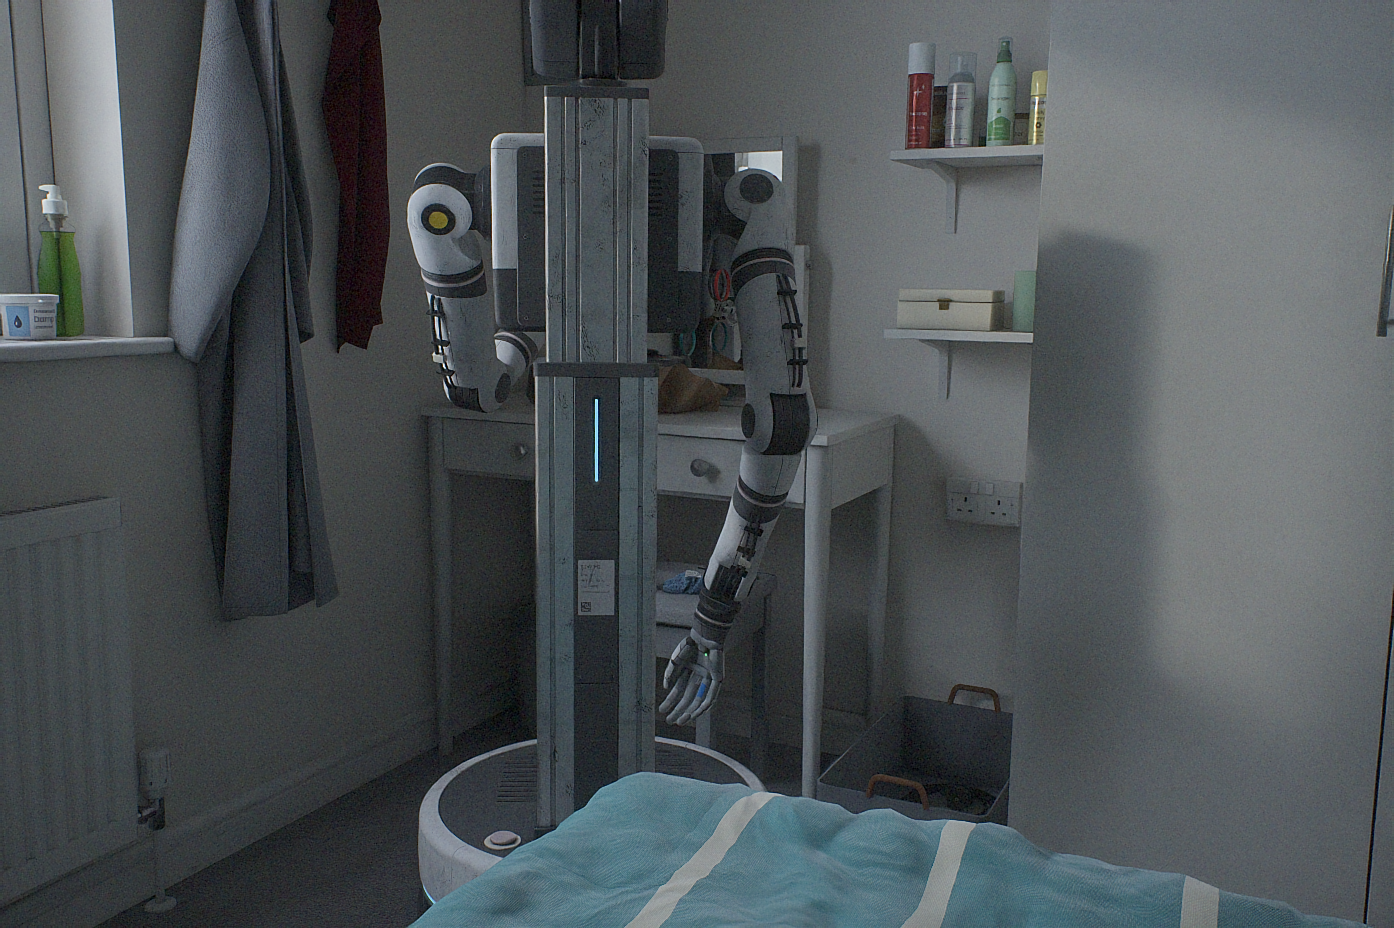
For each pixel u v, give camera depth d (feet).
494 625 9.596
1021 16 7.756
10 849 5.845
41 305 6.054
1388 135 5.345
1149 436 5.927
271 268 6.672
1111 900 2.798
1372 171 5.387
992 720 8.273
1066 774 6.318
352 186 7.481
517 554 9.801
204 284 6.472
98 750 6.209
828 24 8.308
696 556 9.283
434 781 8.363
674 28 8.809
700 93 8.784
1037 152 7.186
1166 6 5.659
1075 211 5.945
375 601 8.333
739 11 8.576
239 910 6.676
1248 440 5.738
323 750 8.001
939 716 8.436
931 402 8.326
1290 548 5.720
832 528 8.764
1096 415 6.023
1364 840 5.746
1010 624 8.283
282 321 6.714
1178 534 5.927
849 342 8.528
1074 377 6.045
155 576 6.723
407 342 8.415
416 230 5.806
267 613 6.775
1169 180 5.745
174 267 6.541
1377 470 5.524
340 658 8.072
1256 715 5.879
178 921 6.563
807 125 8.463
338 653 8.051
